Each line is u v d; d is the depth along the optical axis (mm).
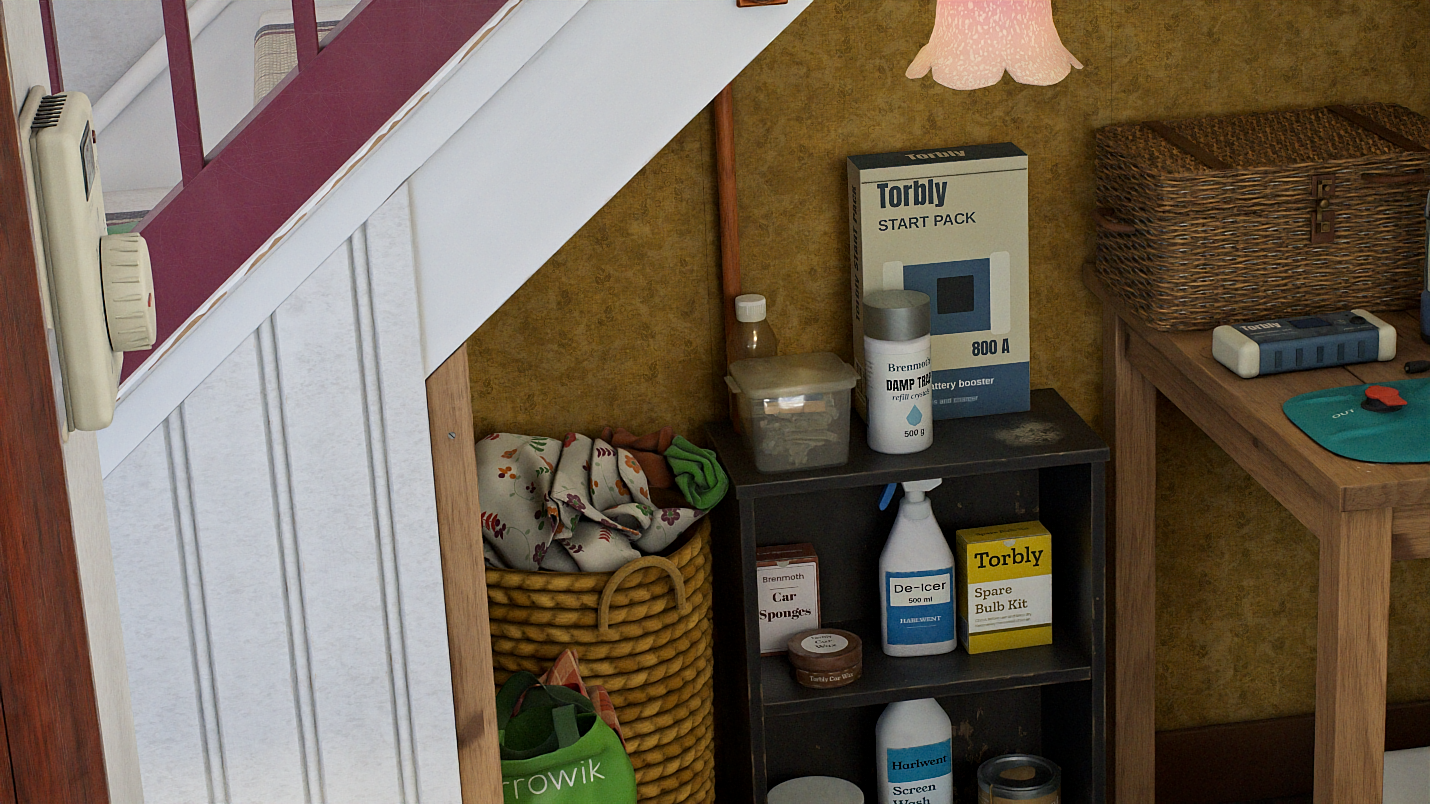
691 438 3361
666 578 3078
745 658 3155
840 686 3209
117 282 1025
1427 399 2788
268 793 2417
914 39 3248
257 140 2219
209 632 2364
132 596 2336
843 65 3243
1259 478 2859
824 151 3273
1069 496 3255
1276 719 3623
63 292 1000
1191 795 3633
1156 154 3115
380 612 2380
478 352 3278
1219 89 3336
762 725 3178
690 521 3139
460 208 2289
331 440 2322
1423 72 3375
